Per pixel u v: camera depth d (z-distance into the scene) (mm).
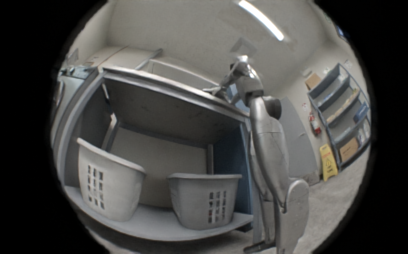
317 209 220
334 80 741
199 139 992
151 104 566
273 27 1023
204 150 1086
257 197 399
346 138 506
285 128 1723
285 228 97
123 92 446
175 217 393
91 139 325
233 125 793
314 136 1278
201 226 271
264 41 1403
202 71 2019
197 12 968
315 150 1188
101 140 467
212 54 1790
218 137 963
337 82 668
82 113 207
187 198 324
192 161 950
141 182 448
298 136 1423
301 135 1370
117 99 480
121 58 1023
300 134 1394
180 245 253
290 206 130
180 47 1599
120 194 192
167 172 772
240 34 1352
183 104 588
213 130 851
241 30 1284
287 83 2096
